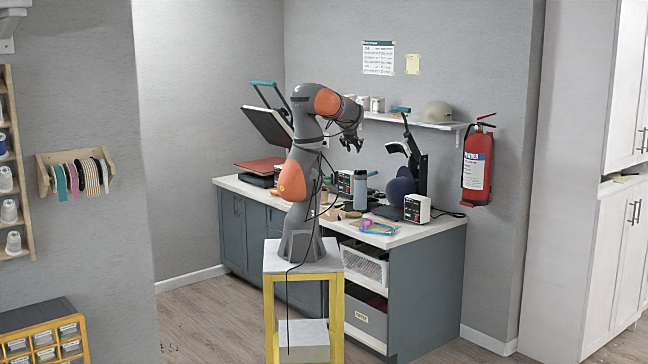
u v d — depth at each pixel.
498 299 3.335
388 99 3.752
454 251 3.385
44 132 1.546
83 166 1.544
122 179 1.711
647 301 3.853
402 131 3.704
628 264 3.289
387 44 3.675
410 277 3.171
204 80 4.146
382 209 3.427
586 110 2.850
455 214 3.434
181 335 3.631
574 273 3.044
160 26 3.862
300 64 4.399
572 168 2.959
